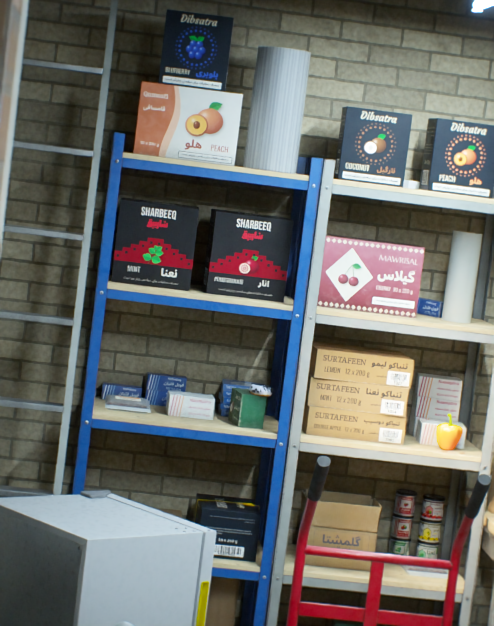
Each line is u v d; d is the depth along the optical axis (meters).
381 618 4.308
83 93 6.188
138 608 4.825
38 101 6.179
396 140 5.961
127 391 6.207
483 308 6.340
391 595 6.442
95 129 6.203
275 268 5.953
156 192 6.240
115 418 5.861
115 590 4.761
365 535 6.073
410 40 6.260
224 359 6.314
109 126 6.206
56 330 6.258
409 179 6.306
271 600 5.954
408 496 6.295
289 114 5.930
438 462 5.959
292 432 5.906
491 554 6.202
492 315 6.375
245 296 5.953
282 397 5.893
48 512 4.942
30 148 5.717
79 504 5.104
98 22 6.170
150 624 4.863
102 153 6.213
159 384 6.213
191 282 6.279
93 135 6.205
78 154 5.731
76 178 6.214
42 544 4.814
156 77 6.203
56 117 6.189
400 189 5.864
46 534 4.803
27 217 6.213
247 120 6.242
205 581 4.974
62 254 6.234
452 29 6.268
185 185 6.246
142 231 5.907
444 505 6.426
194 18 5.875
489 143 5.991
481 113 6.304
